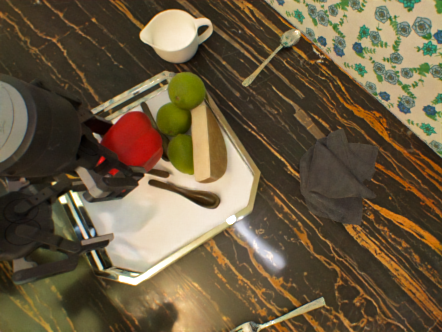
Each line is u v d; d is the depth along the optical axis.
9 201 0.319
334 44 0.533
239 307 0.445
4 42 0.556
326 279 0.460
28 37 0.560
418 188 0.505
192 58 0.560
